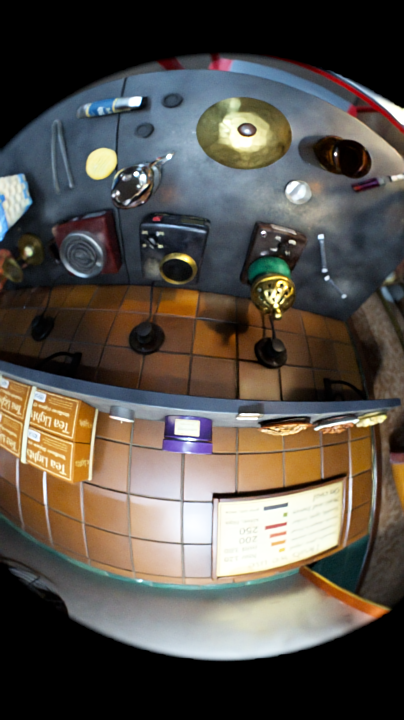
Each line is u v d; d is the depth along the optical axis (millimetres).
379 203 208
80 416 222
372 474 348
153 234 285
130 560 177
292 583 172
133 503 249
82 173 167
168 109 94
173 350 406
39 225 229
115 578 143
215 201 282
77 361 339
